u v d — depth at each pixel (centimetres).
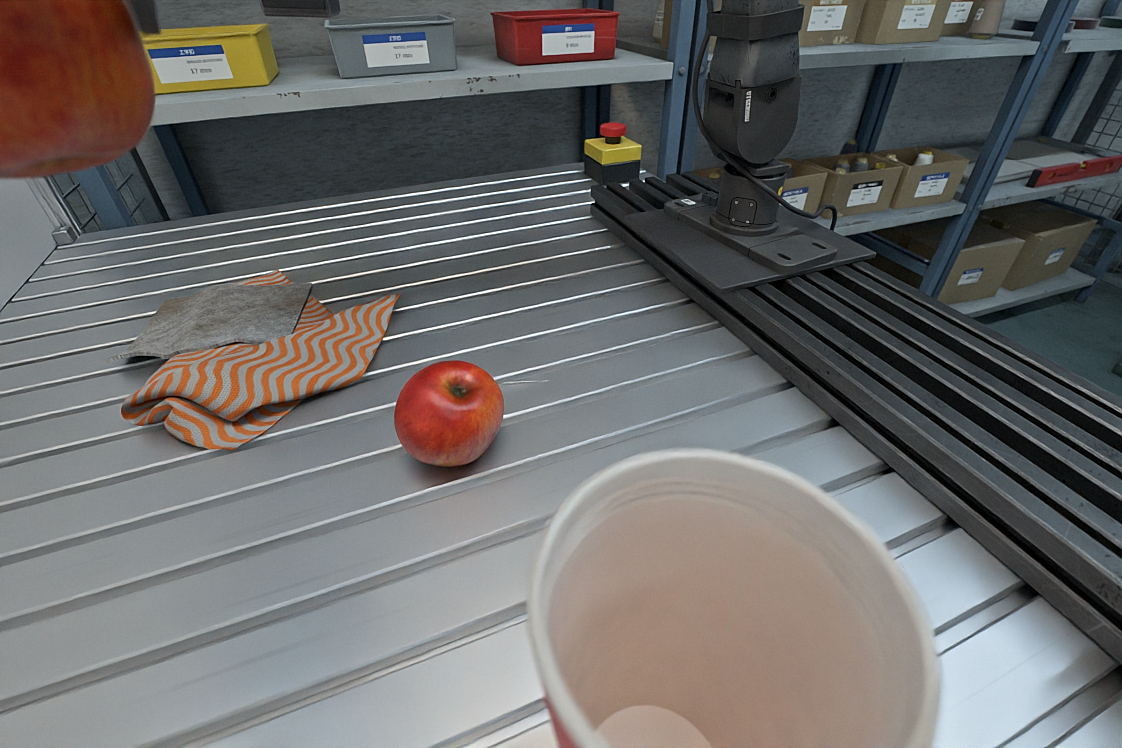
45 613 28.4
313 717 23.9
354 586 29.6
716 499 15.4
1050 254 188.0
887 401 34.7
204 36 74.3
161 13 98.7
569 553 14.0
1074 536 26.2
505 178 84.8
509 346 48.4
